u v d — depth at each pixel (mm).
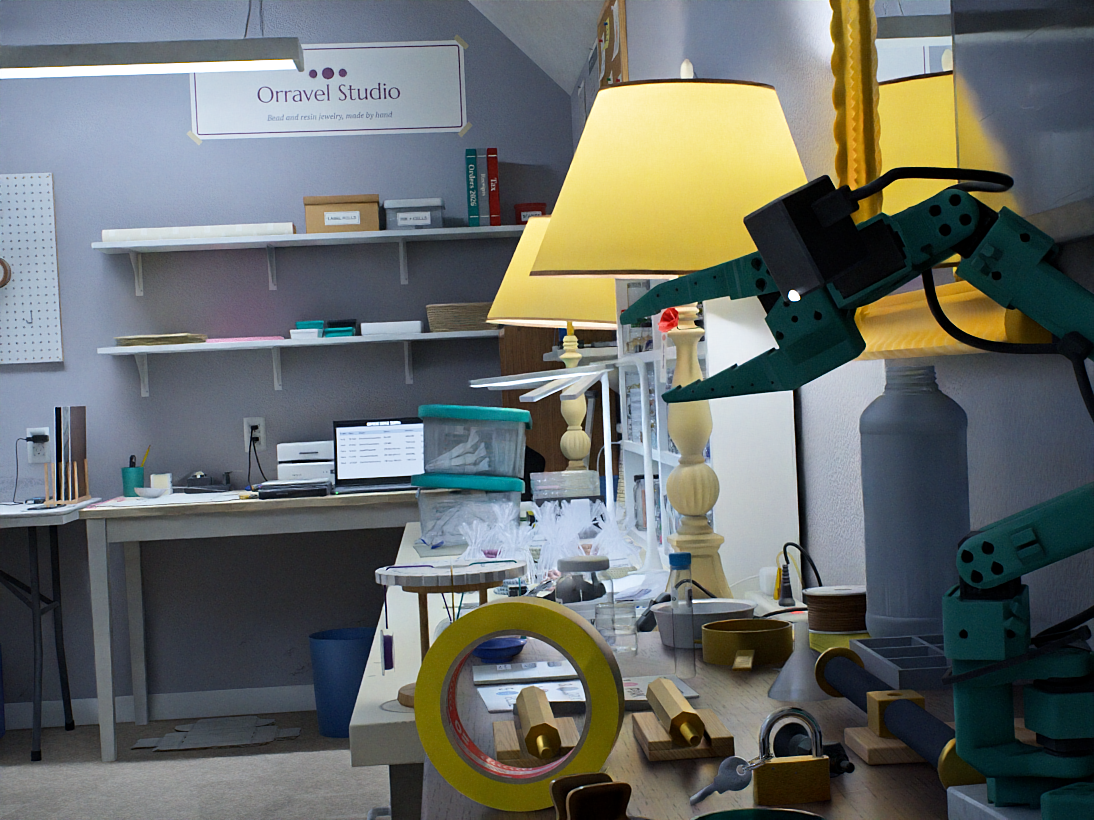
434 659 935
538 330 4684
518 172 5812
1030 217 1172
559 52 5377
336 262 5778
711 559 2006
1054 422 1343
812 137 2146
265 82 5752
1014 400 1434
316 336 5554
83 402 5733
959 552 789
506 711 1214
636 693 1248
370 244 5784
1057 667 794
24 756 5279
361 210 5573
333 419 5786
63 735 5580
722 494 2261
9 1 5697
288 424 5777
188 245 5548
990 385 1495
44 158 5712
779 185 1907
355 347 5787
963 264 788
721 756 1038
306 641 5793
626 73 4087
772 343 2262
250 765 4979
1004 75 1210
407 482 5449
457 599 2494
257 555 5778
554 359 4417
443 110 5791
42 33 5705
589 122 1982
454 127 5795
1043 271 776
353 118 5773
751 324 2260
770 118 1936
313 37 5761
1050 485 1359
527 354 4683
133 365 5741
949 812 866
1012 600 790
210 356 5757
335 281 5779
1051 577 1367
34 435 5689
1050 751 801
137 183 5732
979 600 796
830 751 970
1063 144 1104
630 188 1887
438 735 936
